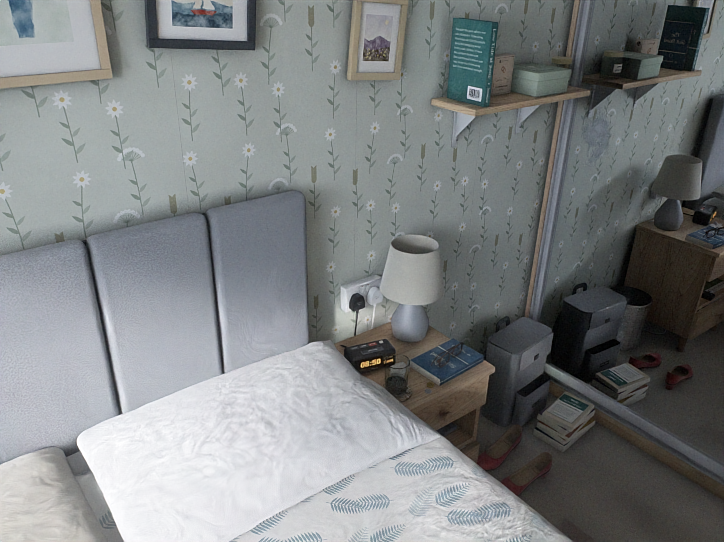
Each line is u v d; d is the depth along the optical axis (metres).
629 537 2.076
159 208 1.555
